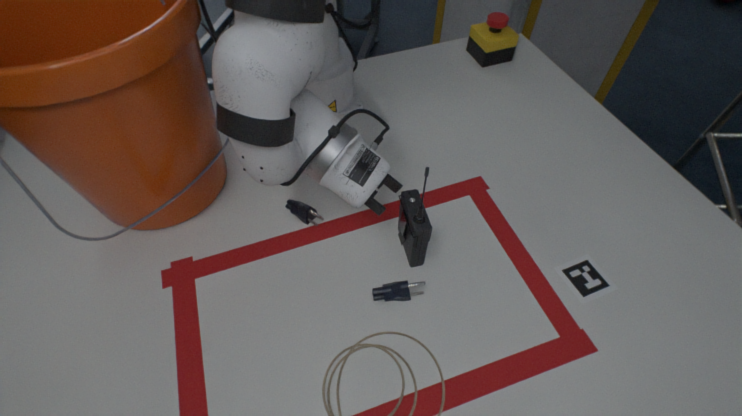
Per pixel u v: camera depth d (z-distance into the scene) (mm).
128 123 423
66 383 457
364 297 517
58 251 561
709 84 2113
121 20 548
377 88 776
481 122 716
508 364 466
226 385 454
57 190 627
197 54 472
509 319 498
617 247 559
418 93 766
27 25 502
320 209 602
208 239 571
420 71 808
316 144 457
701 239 566
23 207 608
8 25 486
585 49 1381
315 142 457
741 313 502
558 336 485
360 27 574
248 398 446
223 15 2349
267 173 441
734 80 2130
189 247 563
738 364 465
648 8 1330
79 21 534
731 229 576
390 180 501
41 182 637
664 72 2179
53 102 364
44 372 465
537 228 579
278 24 360
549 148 676
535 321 496
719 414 434
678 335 485
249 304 512
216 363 469
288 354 474
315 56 399
